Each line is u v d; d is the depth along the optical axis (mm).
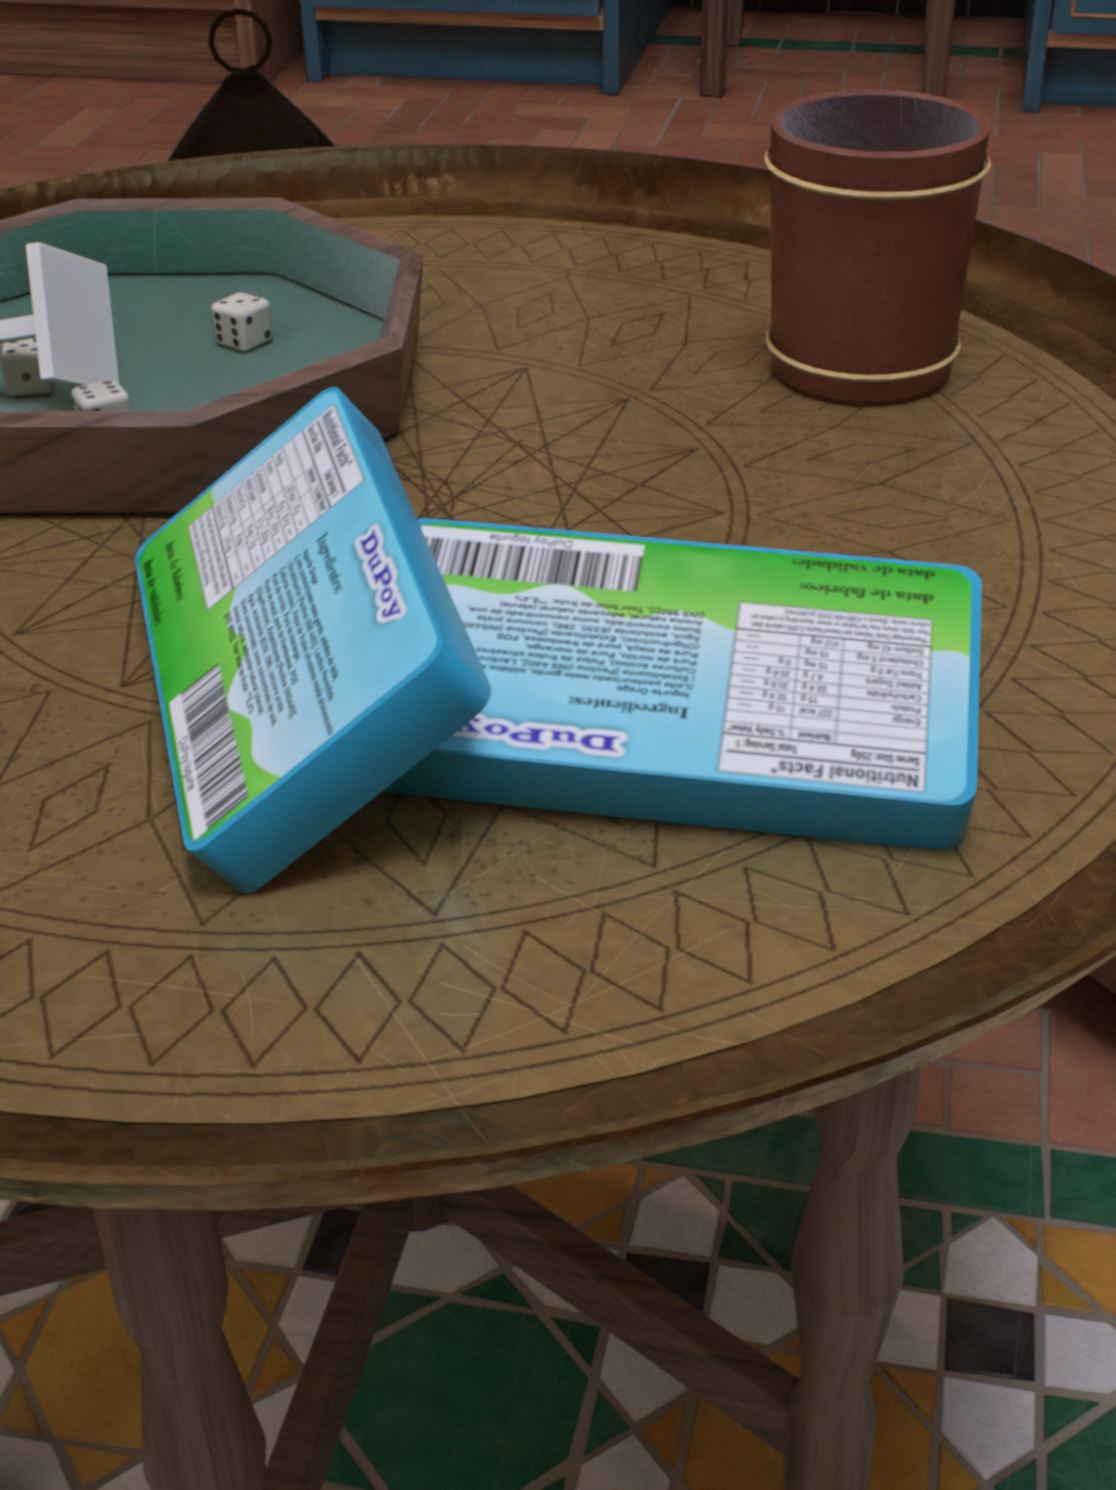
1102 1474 801
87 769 484
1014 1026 1024
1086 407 651
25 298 726
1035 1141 958
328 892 442
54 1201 363
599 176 822
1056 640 528
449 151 832
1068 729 492
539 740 453
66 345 616
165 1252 481
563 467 620
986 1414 826
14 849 457
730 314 723
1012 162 2207
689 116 2372
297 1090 389
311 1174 344
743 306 730
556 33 2462
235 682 466
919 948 422
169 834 461
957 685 460
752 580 484
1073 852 450
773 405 656
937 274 629
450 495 605
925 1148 953
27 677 520
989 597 547
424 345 704
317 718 433
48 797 474
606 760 449
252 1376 850
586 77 2486
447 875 446
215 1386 521
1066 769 477
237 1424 533
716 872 446
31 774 483
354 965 421
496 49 2489
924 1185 933
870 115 659
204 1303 498
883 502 596
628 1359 852
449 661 421
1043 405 653
